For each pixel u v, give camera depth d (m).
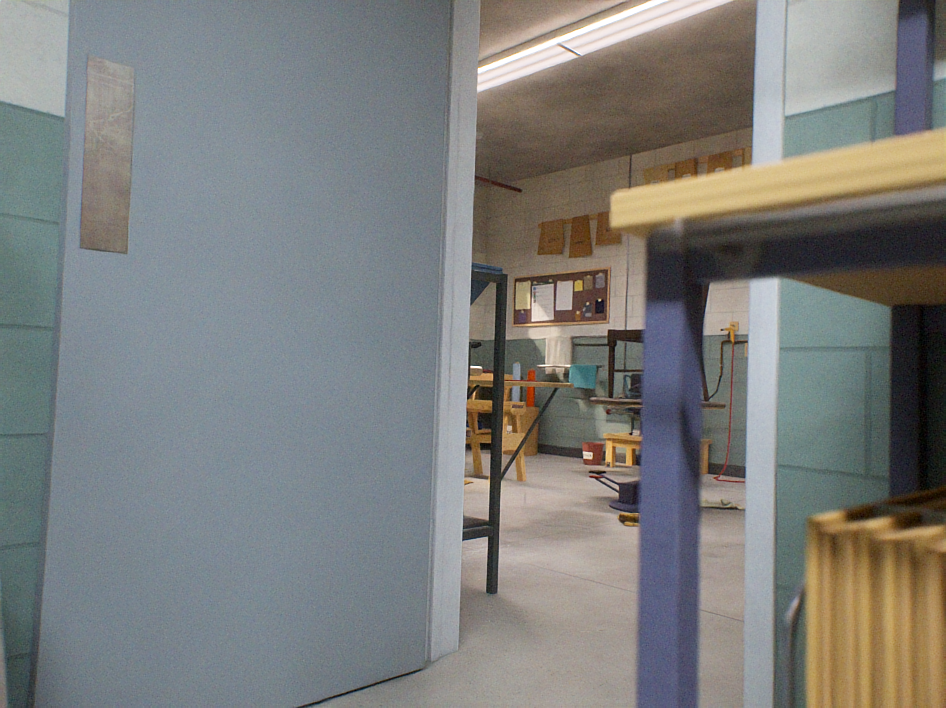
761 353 1.330
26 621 1.434
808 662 0.606
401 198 1.875
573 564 3.093
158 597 1.460
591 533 3.752
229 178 1.564
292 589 1.658
